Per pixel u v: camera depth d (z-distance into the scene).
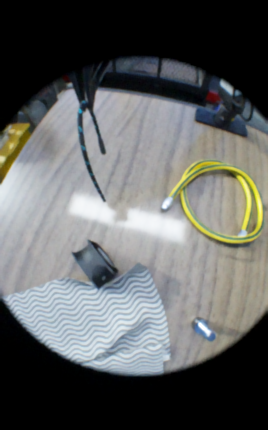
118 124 0.432
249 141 0.438
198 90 1.038
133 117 0.444
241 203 0.365
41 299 0.279
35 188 0.358
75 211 0.343
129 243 0.324
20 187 0.358
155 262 0.314
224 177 0.387
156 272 0.308
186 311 0.285
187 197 0.364
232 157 0.411
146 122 0.438
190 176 0.347
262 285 0.302
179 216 0.348
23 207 0.341
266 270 0.313
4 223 0.326
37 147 0.399
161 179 0.377
